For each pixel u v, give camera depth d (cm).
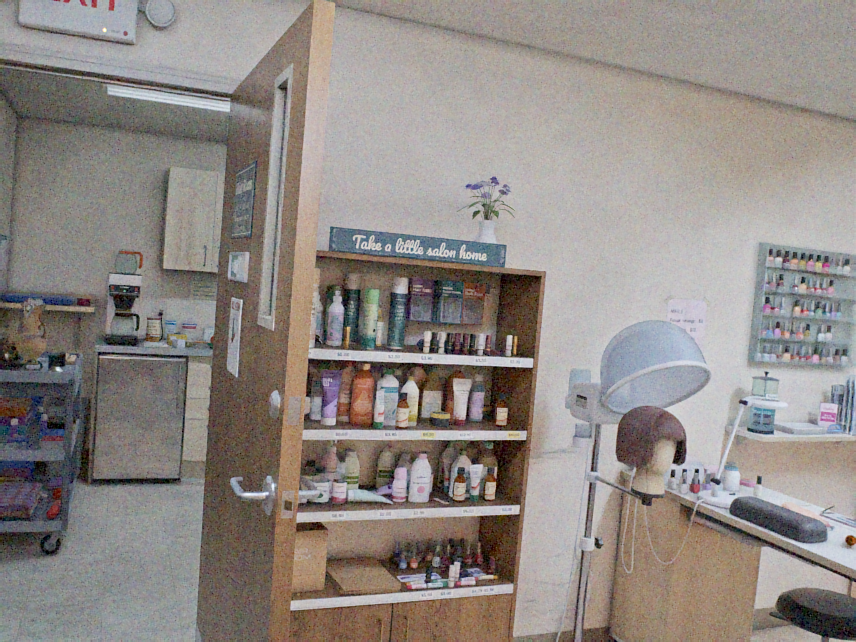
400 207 277.3
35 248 531.1
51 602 325.5
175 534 422.5
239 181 223.2
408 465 268.1
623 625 315.8
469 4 251.3
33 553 377.0
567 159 300.7
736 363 339.8
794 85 308.8
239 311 212.2
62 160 532.9
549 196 299.0
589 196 305.6
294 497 163.9
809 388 357.3
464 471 266.9
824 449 364.1
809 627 253.5
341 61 265.3
